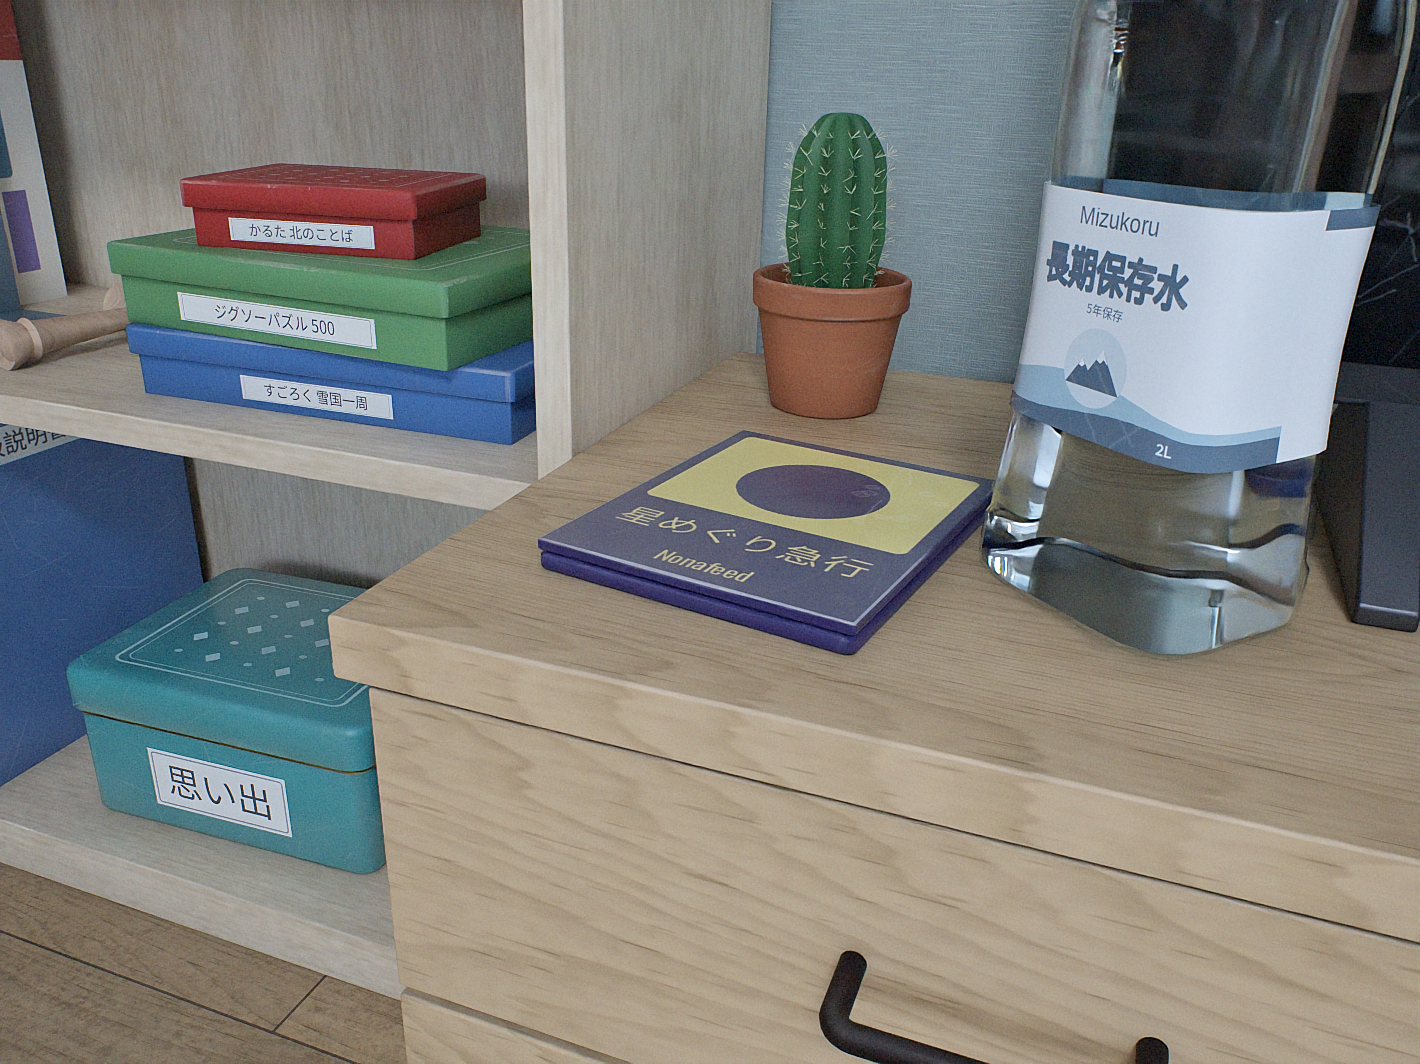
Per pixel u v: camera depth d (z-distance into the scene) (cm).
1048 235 40.5
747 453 55.3
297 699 81.5
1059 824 33.8
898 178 76.8
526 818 42.2
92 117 96.8
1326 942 32.6
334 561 105.1
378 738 43.4
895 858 36.9
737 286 77.3
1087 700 37.5
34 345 77.3
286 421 68.7
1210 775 33.8
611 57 55.0
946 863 36.2
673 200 64.8
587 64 52.9
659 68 60.2
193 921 87.8
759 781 37.9
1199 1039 35.2
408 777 43.6
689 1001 42.5
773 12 75.8
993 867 35.7
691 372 71.9
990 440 62.5
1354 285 37.5
